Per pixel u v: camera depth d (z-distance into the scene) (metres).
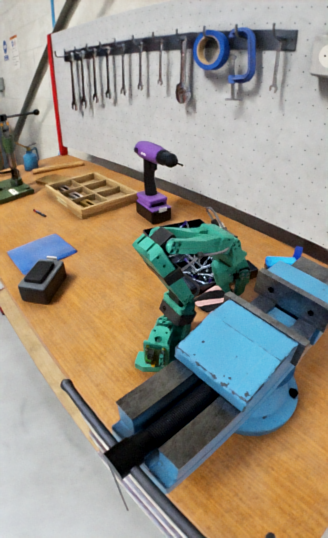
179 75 0.880
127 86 1.079
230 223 0.997
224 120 0.838
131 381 0.522
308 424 0.442
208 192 1.013
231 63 0.695
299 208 0.779
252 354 0.327
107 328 0.624
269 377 0.305
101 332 0.615
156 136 1.085
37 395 1.448
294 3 0.534
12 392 1.451
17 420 1.326
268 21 0.600
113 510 1.024
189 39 0.775
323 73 0.531
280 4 0.557
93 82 1.226
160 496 0.249
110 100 1.193
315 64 0.534
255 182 0.854
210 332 0.358
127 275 0.769
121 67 1.056
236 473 0.388
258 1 0.589
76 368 0.542
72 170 1.475
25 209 1.106
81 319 0.644
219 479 0.382
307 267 0.474
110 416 0.466
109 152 1.359
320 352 0.562
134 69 1.011
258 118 0.754
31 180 1.380
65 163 1.586
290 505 0.344
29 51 1.983
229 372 0.319
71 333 0.612
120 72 1.072
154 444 0.290
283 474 0.381
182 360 0.355
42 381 1.518
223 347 0.341
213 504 0.354
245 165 0.855
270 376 0.305
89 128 1.404
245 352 0.330
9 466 1.140
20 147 2.927
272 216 0.858
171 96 0.945
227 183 0.935
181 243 0.426
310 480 0.369
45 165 1.575
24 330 1.544
